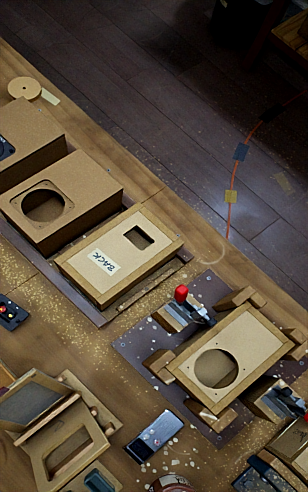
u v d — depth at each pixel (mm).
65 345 708
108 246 637
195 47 1994
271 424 709
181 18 2034
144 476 665
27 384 555
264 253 1736
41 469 553
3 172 660
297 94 1984
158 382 691
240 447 693
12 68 847
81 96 1848
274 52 2039
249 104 1937
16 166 670
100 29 1962
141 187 805
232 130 1887
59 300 728
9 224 741
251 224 1766
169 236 652
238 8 1784
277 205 1806
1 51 856
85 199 654
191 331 720
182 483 625
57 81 1856
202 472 676
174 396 687
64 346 707
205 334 618
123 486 651
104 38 1950
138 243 739
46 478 530
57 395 644
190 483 651
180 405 684
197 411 585
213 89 1938
